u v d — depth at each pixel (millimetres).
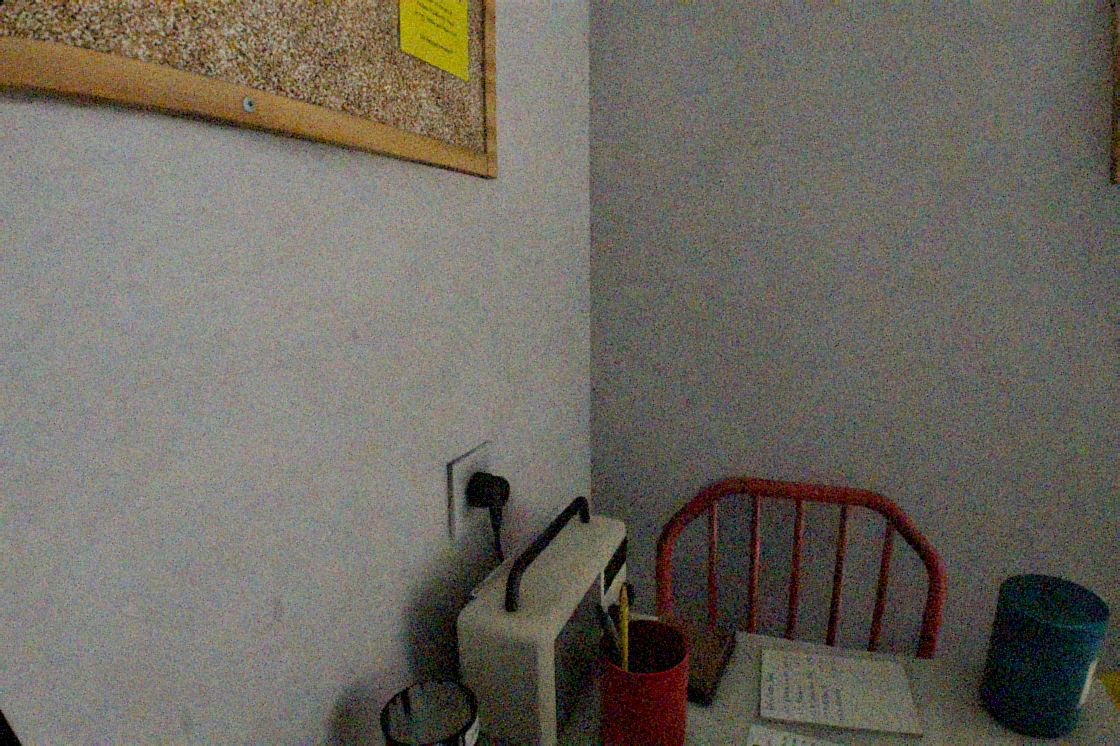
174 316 313
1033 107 721
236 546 358
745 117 839
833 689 566
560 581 546
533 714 484
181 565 320
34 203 237
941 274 791
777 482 856
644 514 987
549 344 812
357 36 416
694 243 890
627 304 938
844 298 836
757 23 812
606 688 486
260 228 365
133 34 262
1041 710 478
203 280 329
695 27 839
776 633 947
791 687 572
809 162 822
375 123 438
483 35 579
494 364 668
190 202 317
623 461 983
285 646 396
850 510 880
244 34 326
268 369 378
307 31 371
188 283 320
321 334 422
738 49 826
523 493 758
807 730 521
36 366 243
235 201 346
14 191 227
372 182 463
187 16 289
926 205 784
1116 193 704
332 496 439
